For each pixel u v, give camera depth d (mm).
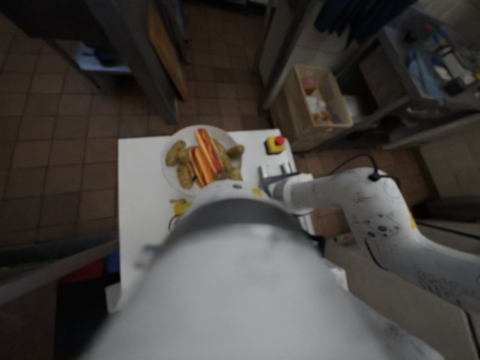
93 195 934
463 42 868
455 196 1550
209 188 89
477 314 92
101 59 981
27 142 917
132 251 342
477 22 769
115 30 514
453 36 818
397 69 676
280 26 1003
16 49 1049
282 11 952
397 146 1659
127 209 362
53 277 278
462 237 819
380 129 1447
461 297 100
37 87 1017
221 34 1643
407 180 1777
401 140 1543
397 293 669
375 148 1761
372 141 1508
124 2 520
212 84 1415
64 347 597
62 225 852
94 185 951
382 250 164
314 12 650
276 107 1197
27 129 935
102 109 1094
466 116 1045
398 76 704
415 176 1844
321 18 600
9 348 218
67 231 850
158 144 425
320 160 1495
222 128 1308
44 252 668
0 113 917
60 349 592
